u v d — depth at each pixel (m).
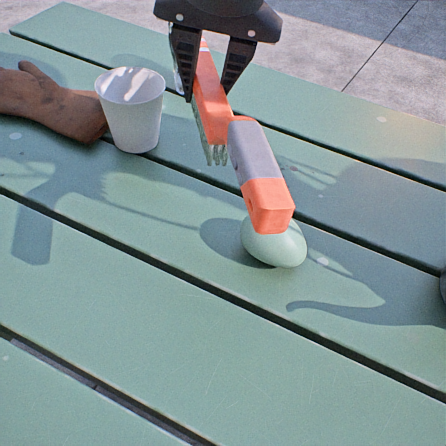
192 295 0.498
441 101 1.962
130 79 0.605
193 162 0.626
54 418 0.413
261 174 0.300
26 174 0.595
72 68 0.745
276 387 0.441
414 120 0.711
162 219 0.561
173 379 0.441
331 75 2.037
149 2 2.354
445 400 0.458
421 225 0.579
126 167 0.613
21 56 0.758
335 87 1.982
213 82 0.449
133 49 0.789
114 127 0.595
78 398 0.425
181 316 0.482
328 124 0.693
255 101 0.718
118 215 0.561
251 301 0.499
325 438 0.415
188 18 0.387
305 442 0.412
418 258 0.546
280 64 2.069
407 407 0.437
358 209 0.590
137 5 2.328
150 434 0.409
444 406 0.439
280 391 0.439
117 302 0.488
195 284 0.529
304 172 0.626
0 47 0.771
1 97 0.655
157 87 0.599
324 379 0.449
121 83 0.606
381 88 1.997
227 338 0.470
